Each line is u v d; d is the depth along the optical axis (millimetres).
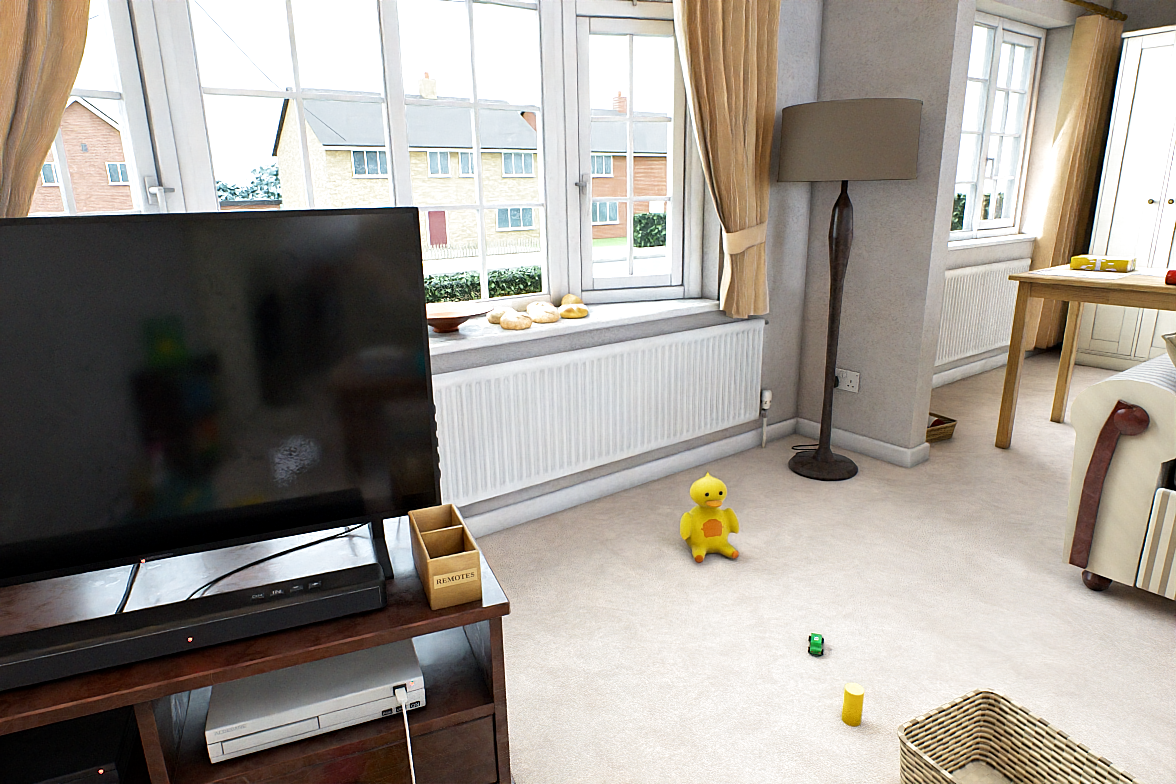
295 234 1140
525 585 2043
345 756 1132
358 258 1185
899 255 2721
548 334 2300
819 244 3000
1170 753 1389
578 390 2413
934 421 3137
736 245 2604
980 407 3582
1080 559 1898
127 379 1100
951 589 1975
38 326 1040
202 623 1029
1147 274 2766
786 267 2997
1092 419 1833
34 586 1228
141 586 1222
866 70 2698
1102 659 1670
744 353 2882
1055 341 4588
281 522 1244
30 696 953
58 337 1053
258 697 1136
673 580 2053
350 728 1156
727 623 1844
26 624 1117
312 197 2132
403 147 2241
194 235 1087
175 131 1872
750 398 2974
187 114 1882
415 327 1249
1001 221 4360
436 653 1342
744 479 2756
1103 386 1800
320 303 1180
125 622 1021
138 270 1071
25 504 1089
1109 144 4067
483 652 1248
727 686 1610
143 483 1145
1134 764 1365
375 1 2118
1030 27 4055
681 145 2705
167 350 1112
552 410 2374
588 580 2062
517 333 2233
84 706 945
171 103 1854
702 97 2446
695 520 2165
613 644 1768
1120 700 1536
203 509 1190
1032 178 4375
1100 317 4260
